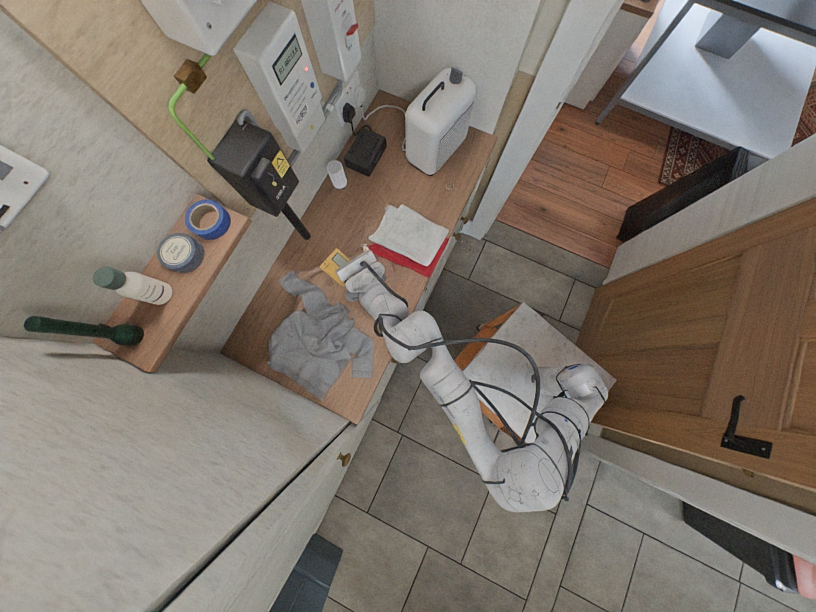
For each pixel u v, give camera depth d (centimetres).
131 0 37.7
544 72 87.0
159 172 51.5
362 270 60.6
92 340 53.5
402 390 174.3
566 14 73.1
